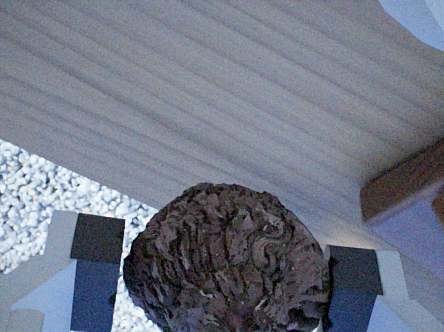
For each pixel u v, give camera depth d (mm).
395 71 295
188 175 325
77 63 290
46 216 1749
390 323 211
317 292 214
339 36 285
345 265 220
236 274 206
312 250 212
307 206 337
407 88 300
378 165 323
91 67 291
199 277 207
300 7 277
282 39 285
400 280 218
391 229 320
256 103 303
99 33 282
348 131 312
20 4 275
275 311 204
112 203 1705
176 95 300
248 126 310
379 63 292
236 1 275
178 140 313
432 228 320
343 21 281
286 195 333
